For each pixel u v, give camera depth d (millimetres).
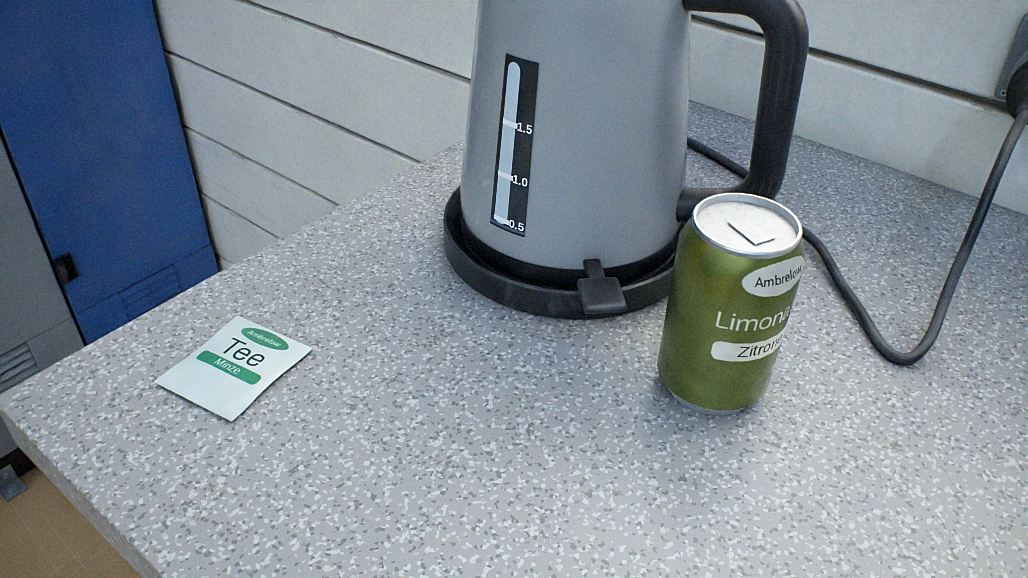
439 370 492
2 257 1302
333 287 552
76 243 1399
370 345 508
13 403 462
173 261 1579
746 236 409
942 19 616
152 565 383
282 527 402
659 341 516
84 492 415
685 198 531
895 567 389
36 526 1453
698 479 431
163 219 1522
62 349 1459
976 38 607
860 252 597
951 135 654
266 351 495
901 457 444
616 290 489
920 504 419
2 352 1367
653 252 534
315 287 552
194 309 531
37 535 1438
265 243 1511
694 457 442
